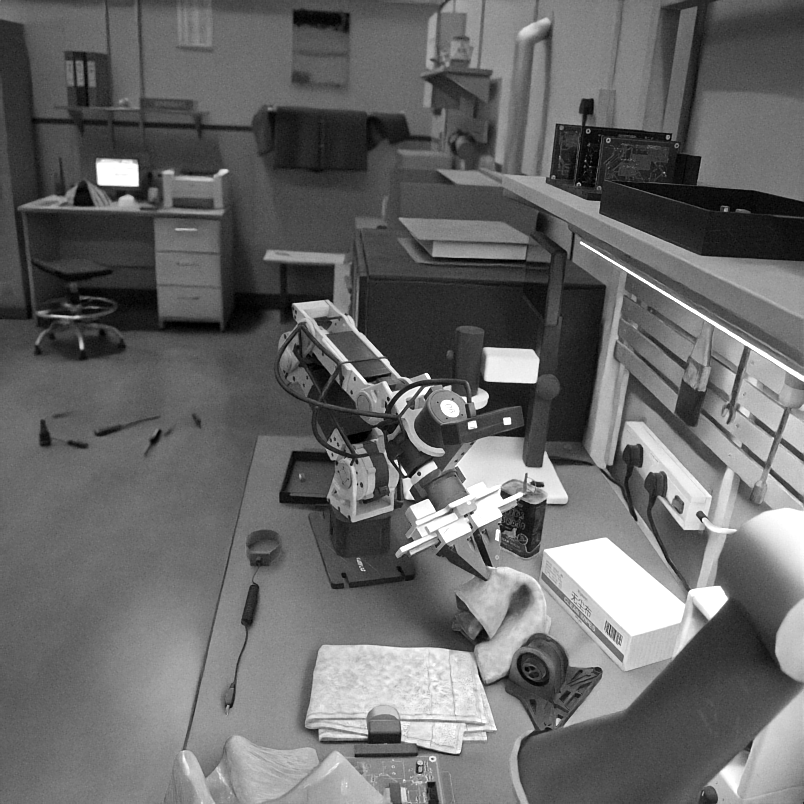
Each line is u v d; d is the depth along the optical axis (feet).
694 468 4.177
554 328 4.460
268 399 12.383
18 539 8.148
